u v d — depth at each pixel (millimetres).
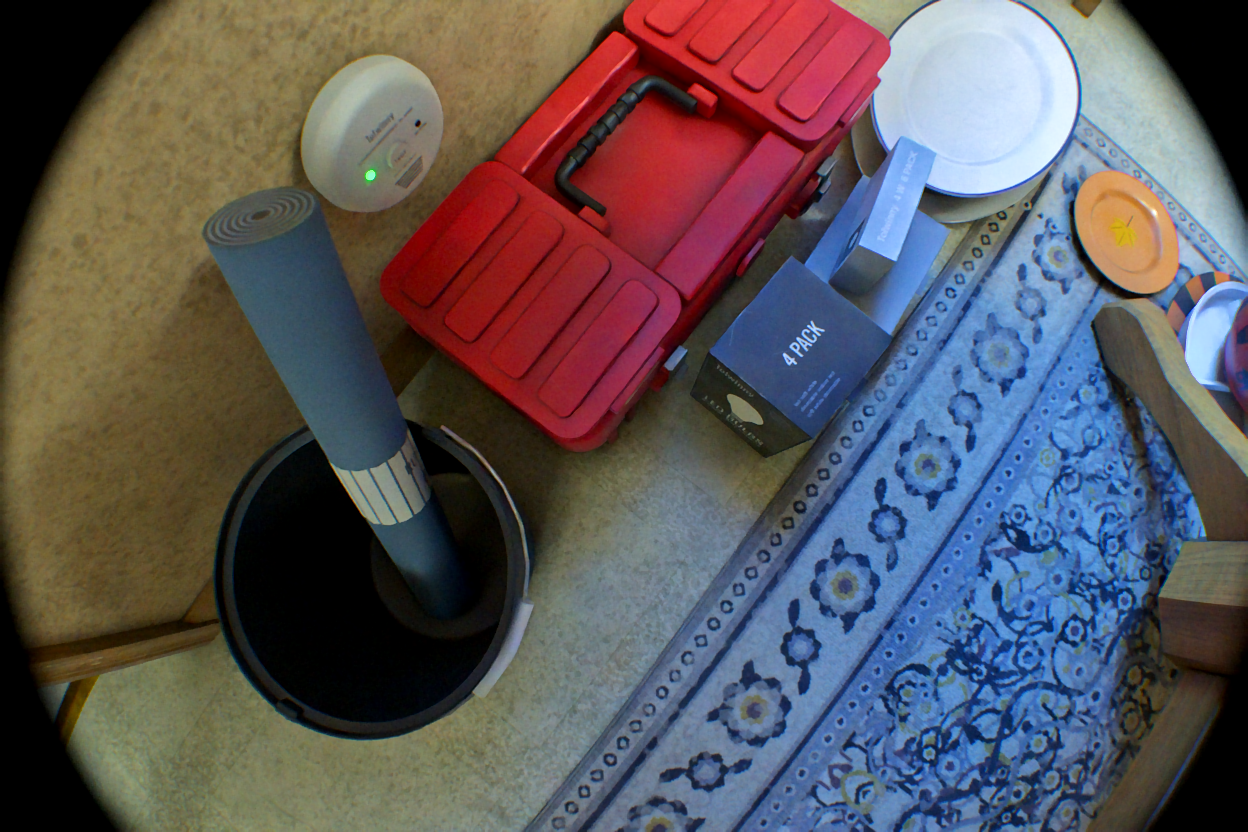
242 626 477
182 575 579
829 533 707
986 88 693
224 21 276
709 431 733
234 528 485
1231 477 545
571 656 698
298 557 575
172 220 334
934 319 742
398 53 402
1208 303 729
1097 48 814
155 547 512
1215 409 585
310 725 452
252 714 690
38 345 293
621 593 708
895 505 711
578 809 666
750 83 531
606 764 673
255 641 482
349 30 353
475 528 717
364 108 361
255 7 286
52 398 324
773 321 542
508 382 500
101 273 309
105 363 351
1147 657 680
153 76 261
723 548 714
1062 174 771
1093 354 735
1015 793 661
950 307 745
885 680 683
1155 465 714
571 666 697
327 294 332
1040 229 759
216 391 467
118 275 322
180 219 339
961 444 720
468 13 430
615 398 498
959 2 698
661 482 725
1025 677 681
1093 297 746
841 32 539
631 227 553
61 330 304
